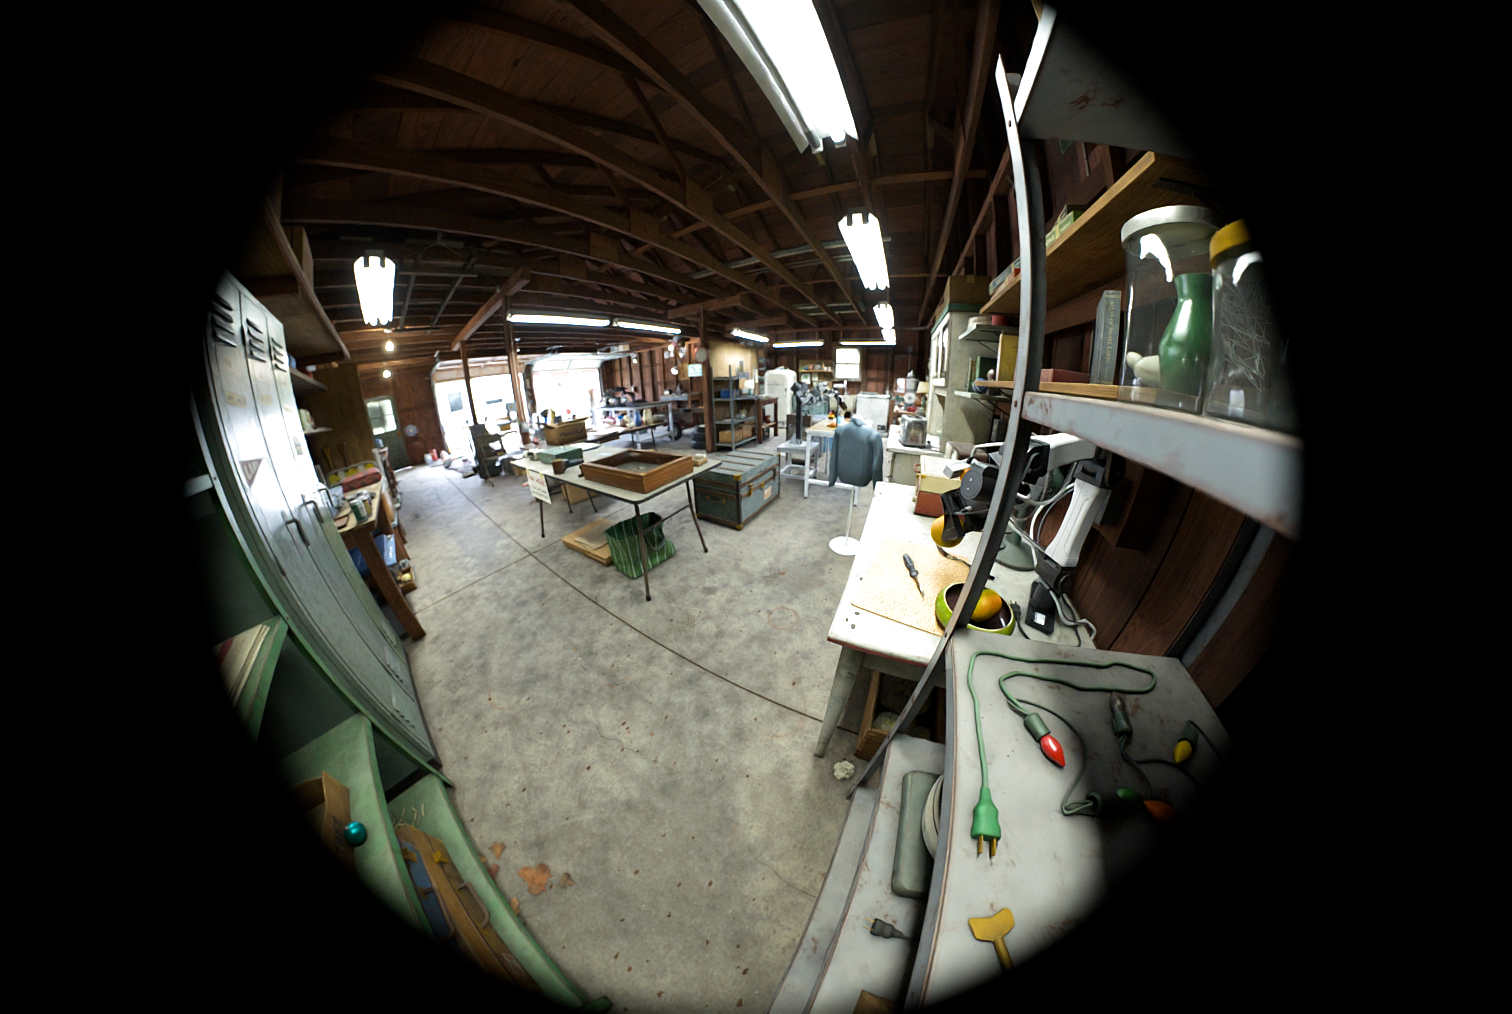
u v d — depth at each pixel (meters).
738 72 1.146
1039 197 0.179
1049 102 0.099
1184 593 0.238
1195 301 0.129
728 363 5.179
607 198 2.909
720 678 1.176
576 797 0.637
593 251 2.203
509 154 1.271
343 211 0.592
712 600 1.686
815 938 0.260
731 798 0.692
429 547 2.056
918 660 0.473
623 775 0.741
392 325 2.325
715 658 1.284
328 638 0.376
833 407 6.649
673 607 1.625
